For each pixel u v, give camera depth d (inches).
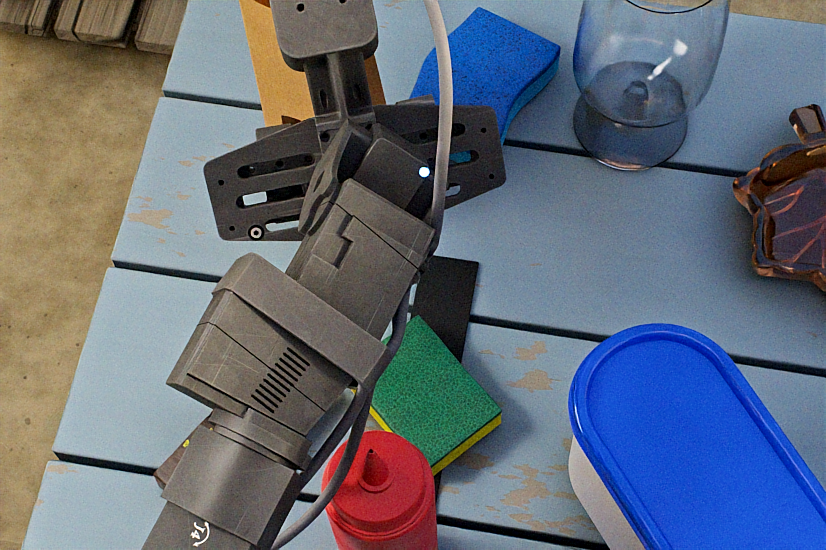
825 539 26.16
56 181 58.96
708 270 33.74
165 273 34.39
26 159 59.45
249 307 21.87
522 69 35.06
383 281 22.62
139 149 59.56
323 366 22.19
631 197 34.64
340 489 24.48
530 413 32.26
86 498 31.60
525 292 33.58
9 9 58.95
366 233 22.59
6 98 60.79
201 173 35.18
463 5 37.24
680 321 33.17
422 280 33.65
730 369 27.47
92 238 57.76
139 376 32.85
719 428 27.13
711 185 34.74
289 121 32.65
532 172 35.00
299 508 31.40
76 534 31.25
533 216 34.47
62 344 55.73
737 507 26.45
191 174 35.18
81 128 60.06
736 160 35.03
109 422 32.37
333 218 22.55
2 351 55.66
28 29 58.89
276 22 24.86
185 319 33.46
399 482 24.50
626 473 26.78
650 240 34.12
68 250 57.54
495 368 32.75
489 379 32.64
